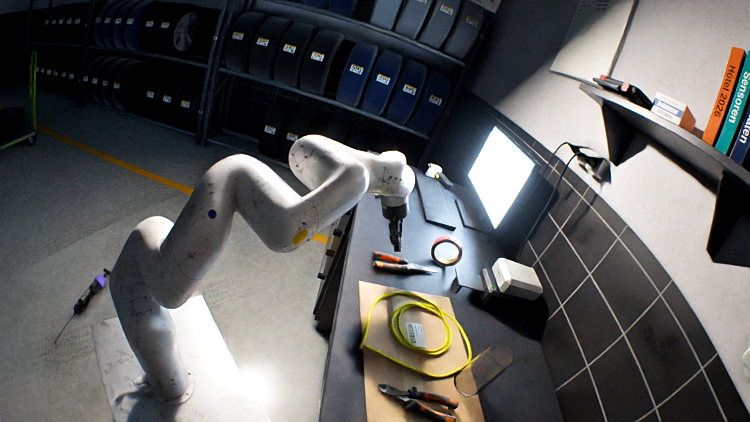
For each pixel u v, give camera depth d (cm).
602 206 81.6
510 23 197.6
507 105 174.3
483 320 90.2
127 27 198.8
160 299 36.1
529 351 84.4
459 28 209.2
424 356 71.1
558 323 85.1
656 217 58.8
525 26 170.1
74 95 242.7
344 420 51.3
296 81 252.7
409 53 285.3
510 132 160.7
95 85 229.2
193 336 65.6
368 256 96.5
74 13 174.7
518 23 182.6
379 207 124.0
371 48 238.1
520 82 163.4
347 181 44.2
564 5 122.6
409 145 292.2
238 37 217.7
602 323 67.1
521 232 125.0
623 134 74.4
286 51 225.6
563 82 118.8
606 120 73.1
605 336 64.1
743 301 24.2
